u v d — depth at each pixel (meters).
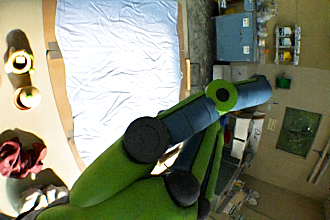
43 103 0.285
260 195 2.589
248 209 2.332
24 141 0.261
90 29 0.315
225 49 2.276
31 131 0.273
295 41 1.570
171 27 0.528
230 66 2.783
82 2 0.270
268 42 2.084
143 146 0.057
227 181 2.531
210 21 2.227
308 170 2.075
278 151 2.575
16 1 0.164
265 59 2.253
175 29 0.546
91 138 0.403
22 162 0.246
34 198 0.255
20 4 0.173
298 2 1.384
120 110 0.460
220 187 2.412
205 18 2.091
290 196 2.313
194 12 1.844
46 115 0.297
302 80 1.850
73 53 0.304
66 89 0.316
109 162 0.054
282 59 1.891
